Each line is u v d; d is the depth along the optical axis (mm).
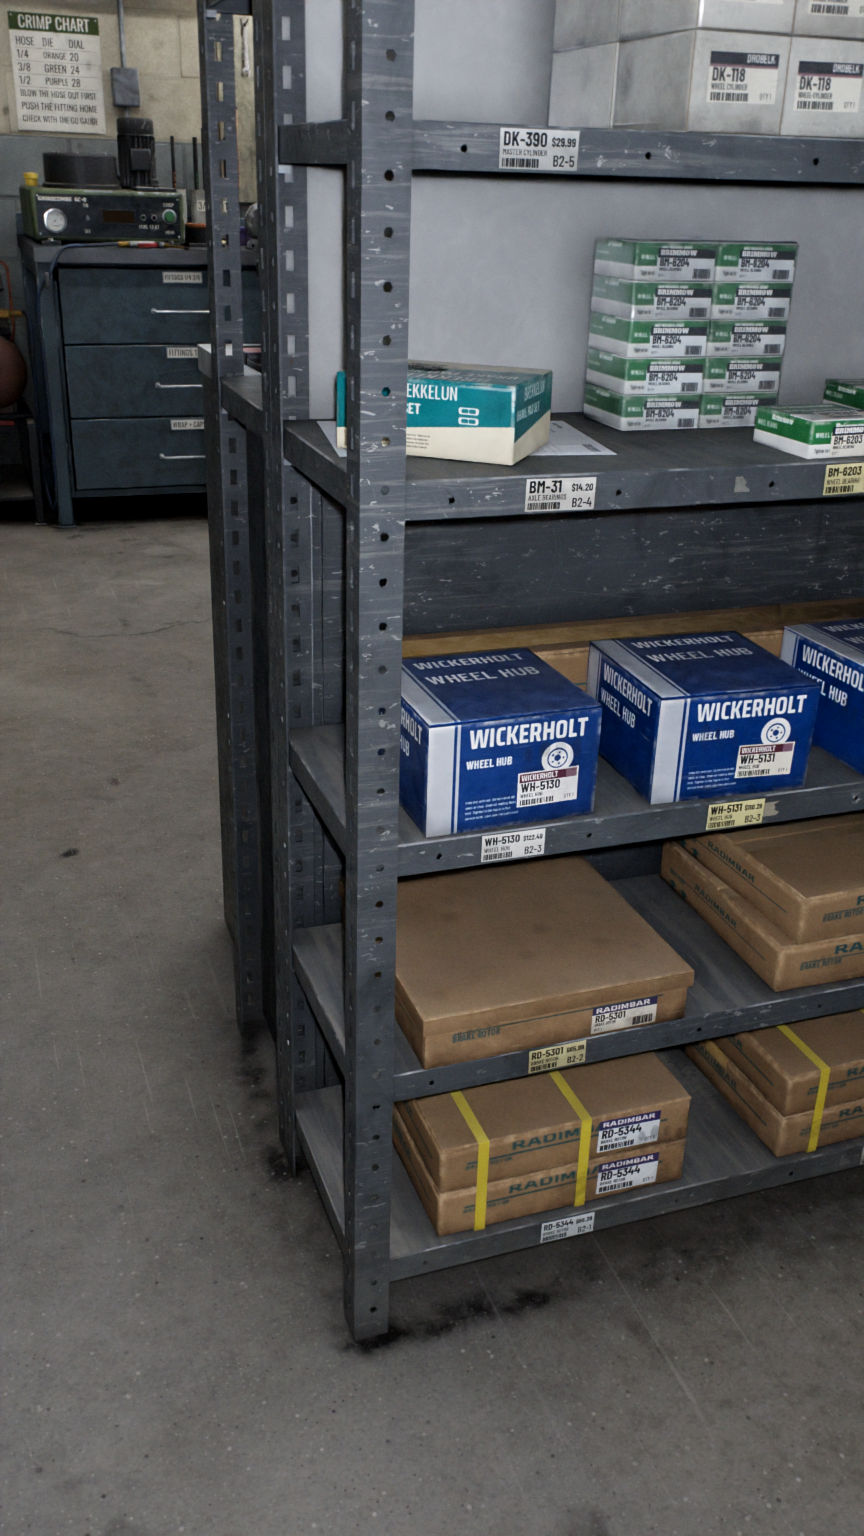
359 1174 1331
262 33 1174
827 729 1415
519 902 1498
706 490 1160
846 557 1626
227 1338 1419
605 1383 1381
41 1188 1618
